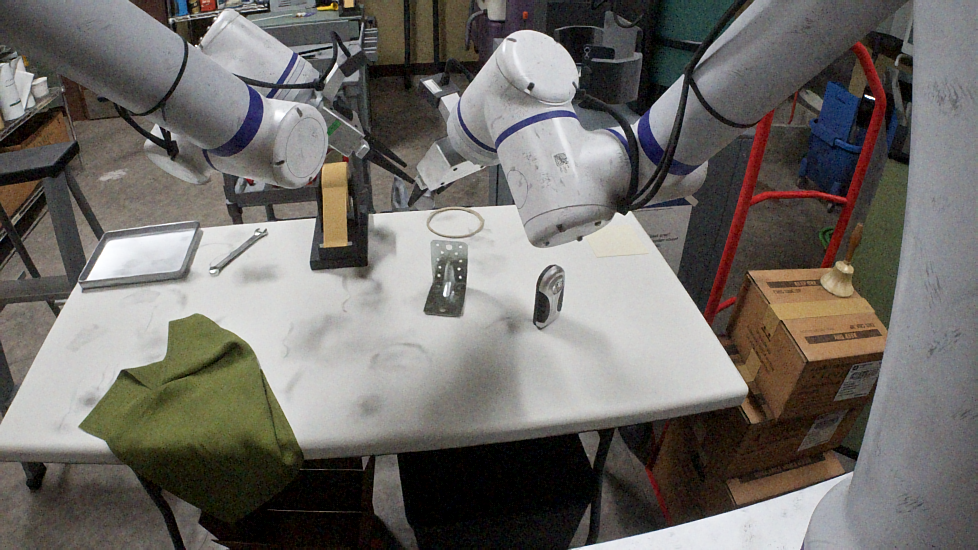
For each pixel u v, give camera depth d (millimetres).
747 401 1084
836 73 3165
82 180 3010
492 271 1077
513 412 806
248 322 944
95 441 714
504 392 837
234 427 748
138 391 797
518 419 797
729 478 1156
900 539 241
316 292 1015
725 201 1438
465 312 981
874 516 259
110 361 847
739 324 1192
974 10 166
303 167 645
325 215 1056
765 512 656
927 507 225
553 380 858
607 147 615
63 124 2867
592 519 1261
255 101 581
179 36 479
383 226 1197
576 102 697
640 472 1561
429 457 1308
